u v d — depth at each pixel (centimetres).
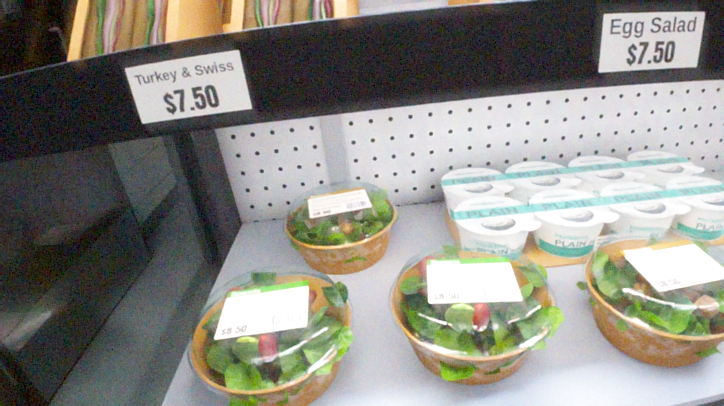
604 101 61.6
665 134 64.5
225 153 63.3
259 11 25.4
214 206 58.7
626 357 37.2
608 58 21.2
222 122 22.1
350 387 38.1
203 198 57.9
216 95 21.4
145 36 24.2
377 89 21.7
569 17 20.2
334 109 22.1
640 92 61.1
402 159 64.9
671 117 63.1
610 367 36.5
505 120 62.6
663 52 21.1
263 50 20.5
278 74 21.1
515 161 65.9
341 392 37.7
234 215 66.1
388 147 63.9
